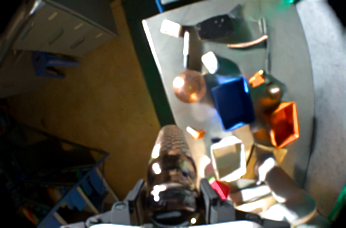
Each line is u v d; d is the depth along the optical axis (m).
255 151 0.494
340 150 0.279
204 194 0.102
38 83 1.213
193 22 0.400
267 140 0.491
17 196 0.872
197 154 0.540
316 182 0.425
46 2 0.360
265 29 0.366
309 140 0.466
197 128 0.508
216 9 0.376
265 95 0.443
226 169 0.525
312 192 0.448
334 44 0.219
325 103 0.349
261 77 0.378
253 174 0.527
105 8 0.984
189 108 0.489
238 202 0.508
